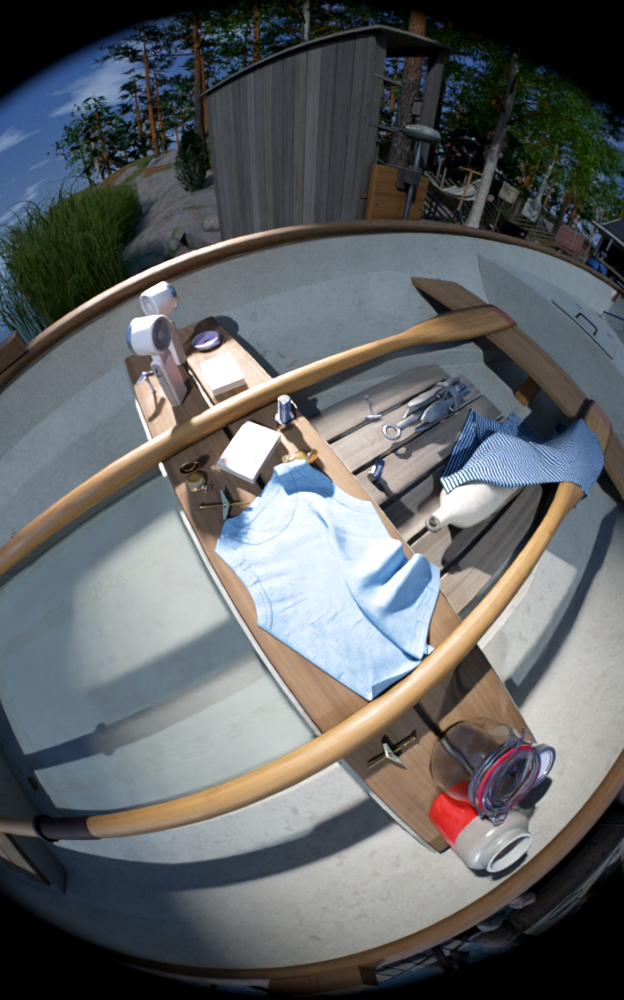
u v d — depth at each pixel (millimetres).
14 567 487
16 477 530
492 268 738
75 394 561
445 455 673
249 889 177
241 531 406
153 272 479
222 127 863
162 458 432
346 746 256
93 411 605
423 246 718
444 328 596
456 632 327
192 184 3401
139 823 176
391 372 799
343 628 354
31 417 504
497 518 629
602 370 570
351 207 922
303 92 399
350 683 323
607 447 491
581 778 142
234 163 1158
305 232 572
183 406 503
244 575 381
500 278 740
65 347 474
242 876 208
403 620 350
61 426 568
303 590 374
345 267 719
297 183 1007
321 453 464
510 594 333
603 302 747
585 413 534
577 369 672
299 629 353
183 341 590
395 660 335
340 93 345
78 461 580
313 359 714
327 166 792
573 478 423
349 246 669
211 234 2304
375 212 922
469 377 826
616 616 350
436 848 181
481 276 807
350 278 750
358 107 392
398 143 1719
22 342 382
